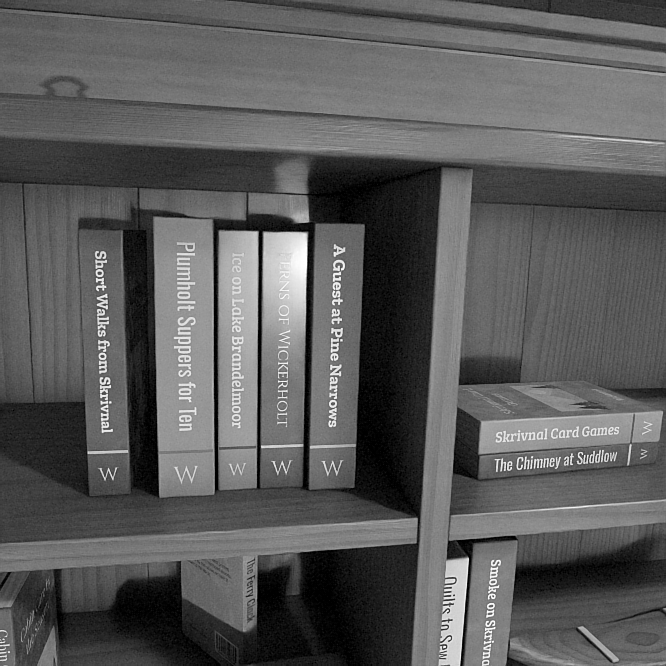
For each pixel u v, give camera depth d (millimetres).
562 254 733
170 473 419
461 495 441
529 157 359
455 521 410
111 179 537
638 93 731
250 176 472
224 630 601
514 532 421
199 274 399
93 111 308
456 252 375
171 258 394
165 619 682
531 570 804
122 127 312
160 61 620
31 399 639
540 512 423
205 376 412
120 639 645
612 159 370
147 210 629
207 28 624
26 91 600
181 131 318
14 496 415
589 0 3933
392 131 340
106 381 408
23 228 608
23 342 627
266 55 639
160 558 373
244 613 578
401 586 444
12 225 606
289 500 424
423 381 396
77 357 641
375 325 518
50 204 610
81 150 341
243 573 569
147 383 528
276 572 730
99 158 378
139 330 476
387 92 671
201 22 624
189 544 375
